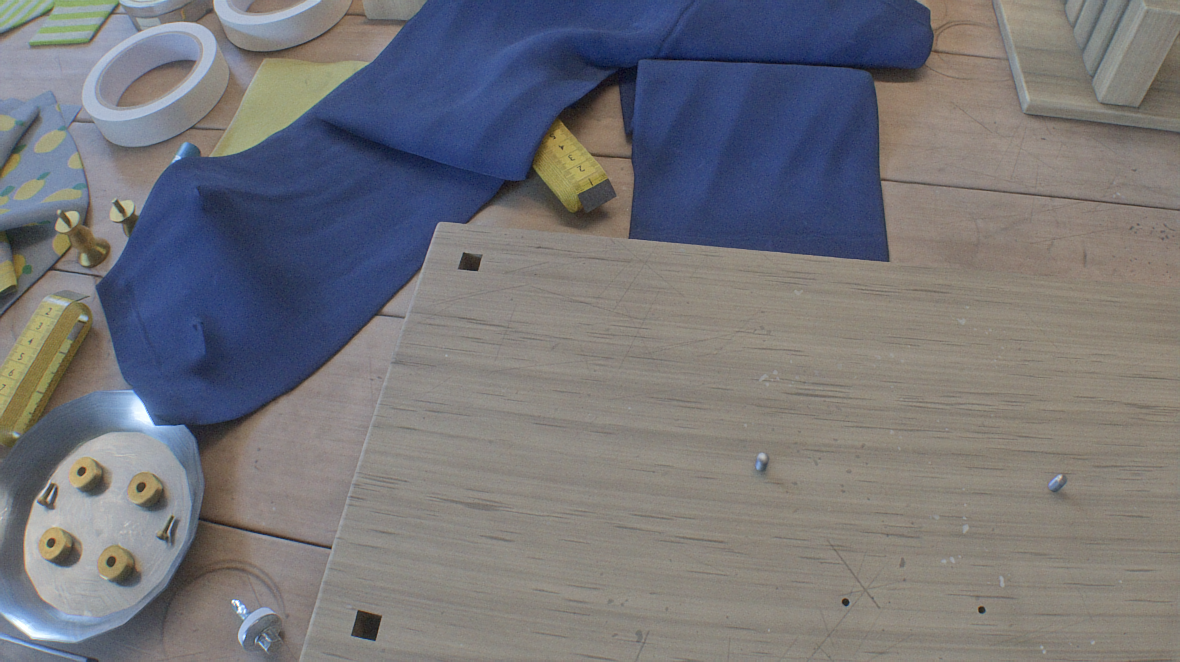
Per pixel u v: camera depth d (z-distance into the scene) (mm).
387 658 288
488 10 541
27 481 346
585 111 503
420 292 394
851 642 288
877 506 321
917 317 377
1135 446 329
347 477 360
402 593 304
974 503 319
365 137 476
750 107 476
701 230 440
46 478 353
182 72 546
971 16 557
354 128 476
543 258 405
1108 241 430
